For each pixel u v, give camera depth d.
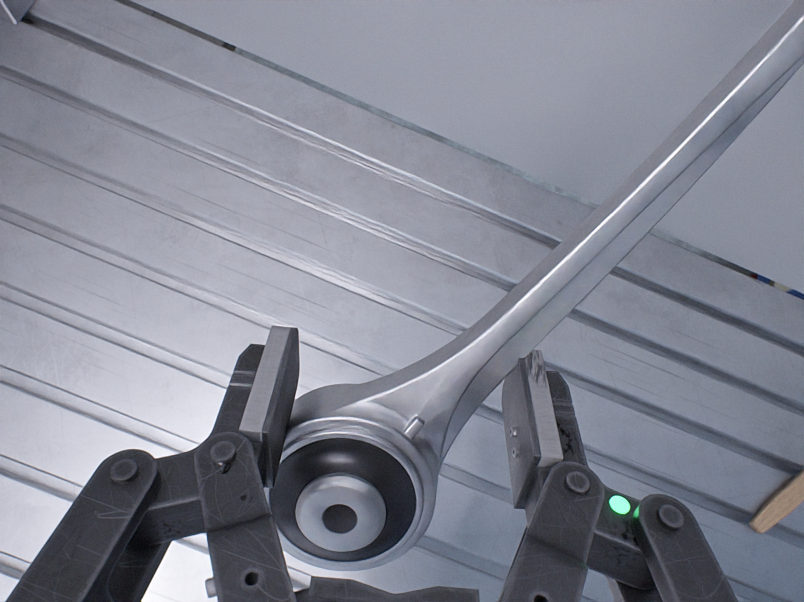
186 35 0.465
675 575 0.112
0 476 0.361
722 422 0.452
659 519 0.120
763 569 0.426
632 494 0.425
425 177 0.466
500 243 0.462
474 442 0.416
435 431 0.159
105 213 0.416
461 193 0.468
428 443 0.160
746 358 0.471
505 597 0.101
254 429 0.130
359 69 0.440
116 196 0.421
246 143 0.449
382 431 0.154
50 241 0.405
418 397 0.156
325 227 0.441
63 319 0.404
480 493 0.407
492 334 0.150
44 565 0.103
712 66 0.329
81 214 0.413
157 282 0.410
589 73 0.365
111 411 0.393
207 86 0.456
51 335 0.388
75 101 0.445
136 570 0.123
